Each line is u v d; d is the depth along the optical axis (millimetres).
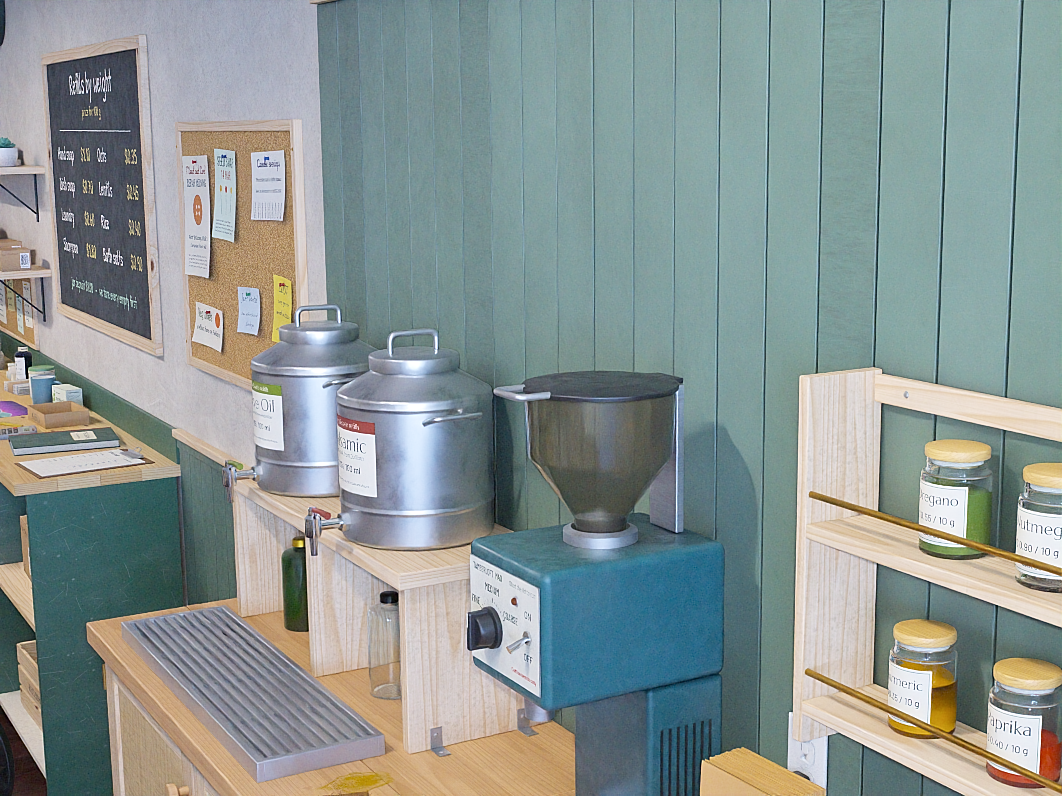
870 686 1728
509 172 2367
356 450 2351
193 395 4059
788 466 1839
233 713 2436
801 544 1663
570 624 1771
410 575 2243
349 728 2335
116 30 4374
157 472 4174
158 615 2969
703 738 1900
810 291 1772
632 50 2044
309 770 2242
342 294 3000
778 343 1833
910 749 1554
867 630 1723
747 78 1835
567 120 2203
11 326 6090
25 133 5570
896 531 1620
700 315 1966
